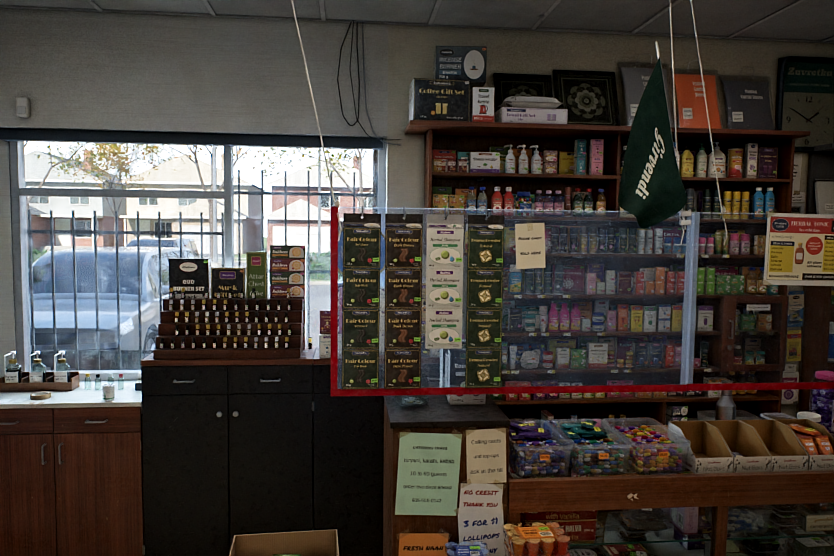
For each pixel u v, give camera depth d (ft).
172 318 11.762
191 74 12.197
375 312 7.058
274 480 11.616
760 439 7.672
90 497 11.318
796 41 13.283
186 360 11.311
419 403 7.494
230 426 11.469
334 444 11.676
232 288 12.253
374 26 12.464
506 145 12.268
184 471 11.446
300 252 12.272
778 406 13.081
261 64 12.309
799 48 13.334
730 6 11.373
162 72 12.144
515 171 12.780
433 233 7.069
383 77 12.550
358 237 6.983
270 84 12.352
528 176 12.238
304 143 12.653
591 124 12.612
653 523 7.653
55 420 11.166
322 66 12.422
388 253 7.033
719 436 7.675
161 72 12.142
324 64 12.423
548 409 13.337
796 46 13.325
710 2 11.190
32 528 11.259
